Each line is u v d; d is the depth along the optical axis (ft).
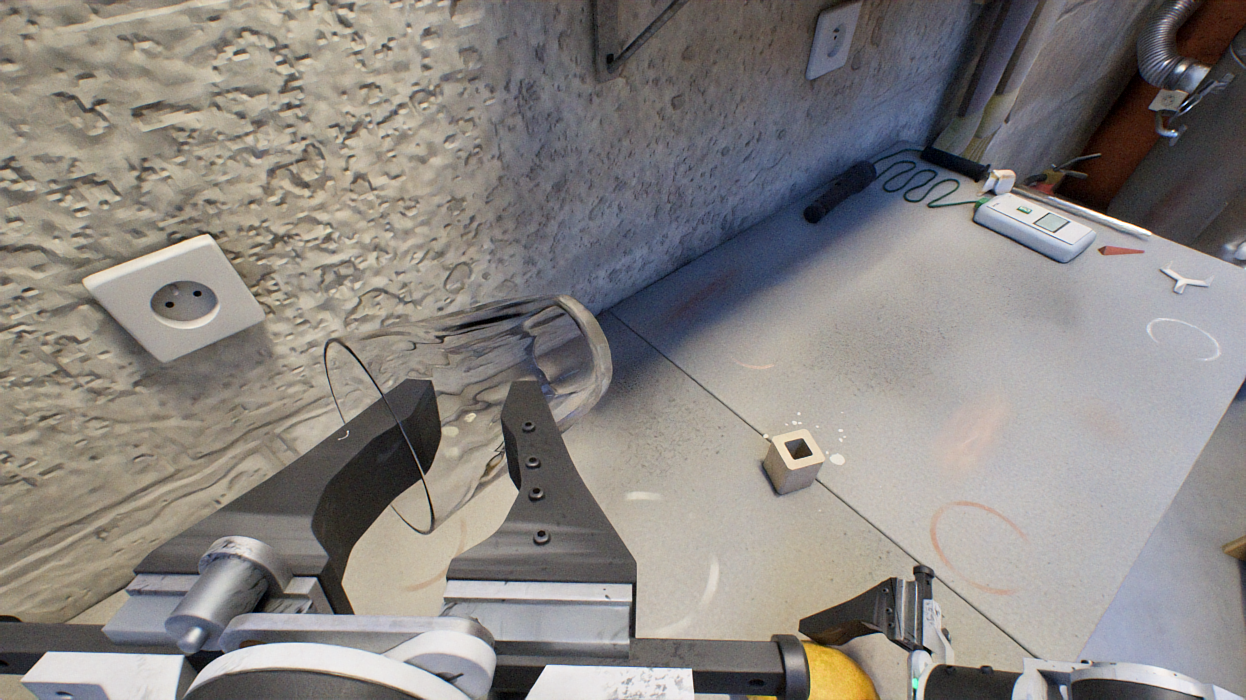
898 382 2.139
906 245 2.720
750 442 1.971
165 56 1.061
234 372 1.526
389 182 1.492
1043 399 2.065
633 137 1.976
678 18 1.796
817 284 2.541
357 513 0.507
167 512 1.642
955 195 3.008
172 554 0.400
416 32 1.317
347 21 1.218
